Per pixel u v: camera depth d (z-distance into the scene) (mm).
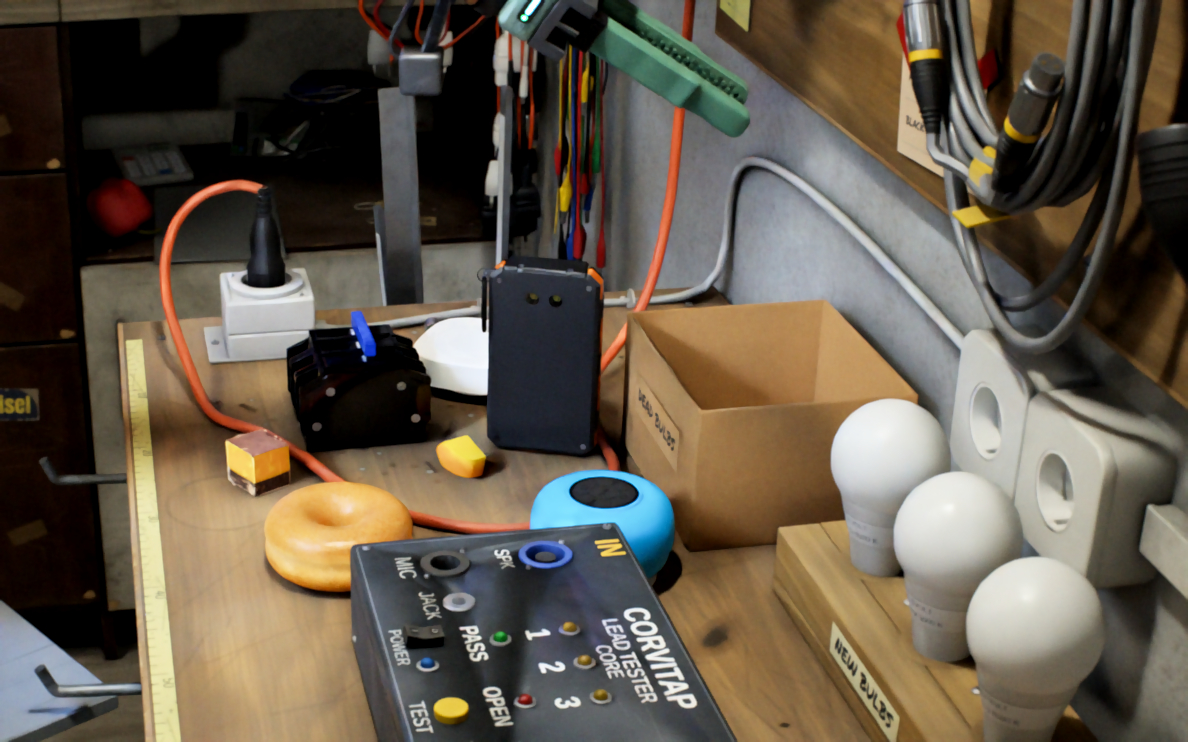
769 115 1485
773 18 1406
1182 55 858
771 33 1413
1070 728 951
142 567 1182
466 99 2626
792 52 1372
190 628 1118
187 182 2671
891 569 1092
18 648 1217
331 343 1350
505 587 1038
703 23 1630
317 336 1361
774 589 1162
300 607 1142
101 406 2450
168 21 2756
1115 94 848
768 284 1519
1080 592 887
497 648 981
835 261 1371
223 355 1481
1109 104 853
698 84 1005
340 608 1142
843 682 1055
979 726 953
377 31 2282
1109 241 861
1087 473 932
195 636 1110
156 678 1067
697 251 1700
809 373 1366
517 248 2231
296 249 2437
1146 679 967
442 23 1015
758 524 1212
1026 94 857
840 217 1331
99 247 2424
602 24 989
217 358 1476
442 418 1389
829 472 1207
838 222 1336
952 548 963
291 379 1359
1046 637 877
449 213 2559
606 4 1023
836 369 1328
